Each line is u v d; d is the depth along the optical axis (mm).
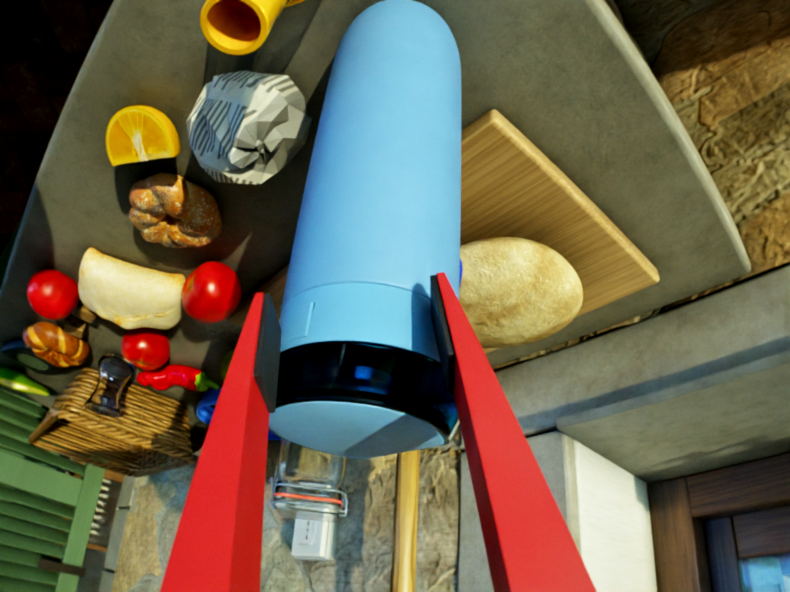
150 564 1234
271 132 313
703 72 628
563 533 92
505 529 94
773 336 437
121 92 340
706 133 591
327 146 207
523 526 94
